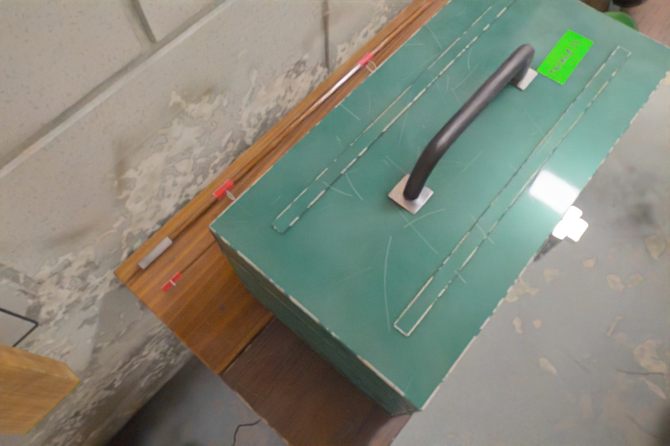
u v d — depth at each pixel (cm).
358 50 61.2
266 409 43.1
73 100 32.9
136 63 35.7
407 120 36.3
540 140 35.6
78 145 35.8
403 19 63.4
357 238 32.2
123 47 33.4
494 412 82.0
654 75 38.2
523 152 35.1
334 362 40.6
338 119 36.4
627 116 36.5
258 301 47.3
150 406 82.4
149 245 49.8
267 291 36.1
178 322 46.4
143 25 34.0
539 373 84.7
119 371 65.6
